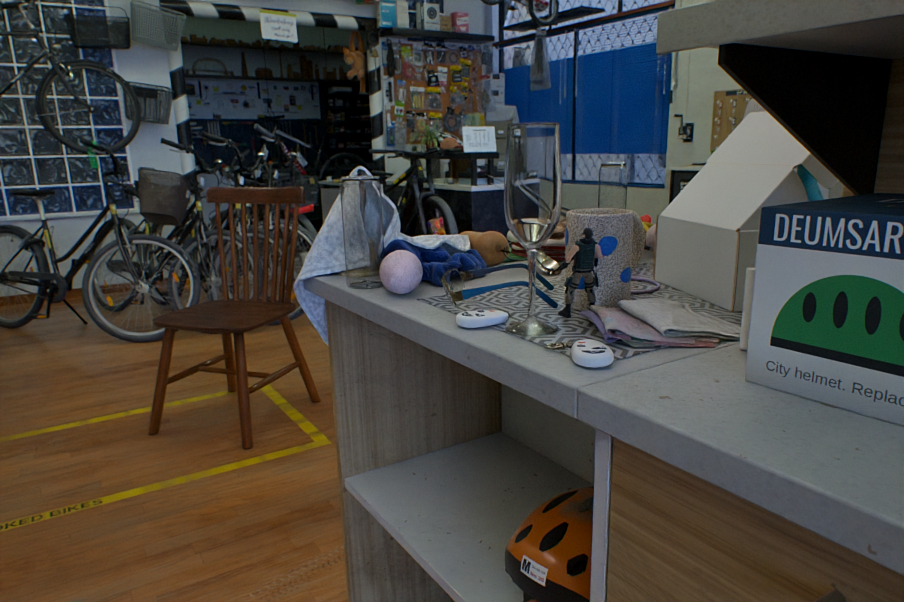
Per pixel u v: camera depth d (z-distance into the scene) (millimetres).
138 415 2785
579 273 743
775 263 516
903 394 457
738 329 696
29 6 4344
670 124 5449
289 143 9232
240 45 8498
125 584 1695
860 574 402
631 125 5922
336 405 1150
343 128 9480
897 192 664
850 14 392
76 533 1927
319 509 2029
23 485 2214
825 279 487
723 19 462
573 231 778
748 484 422
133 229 4463
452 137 5987
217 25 8457
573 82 6430
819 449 431
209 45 8395
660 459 484
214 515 2008
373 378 1179
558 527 821
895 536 349
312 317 1138
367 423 1191
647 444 491
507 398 1334
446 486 1153
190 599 1633
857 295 471
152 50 5053
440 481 1170
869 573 397
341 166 9172
